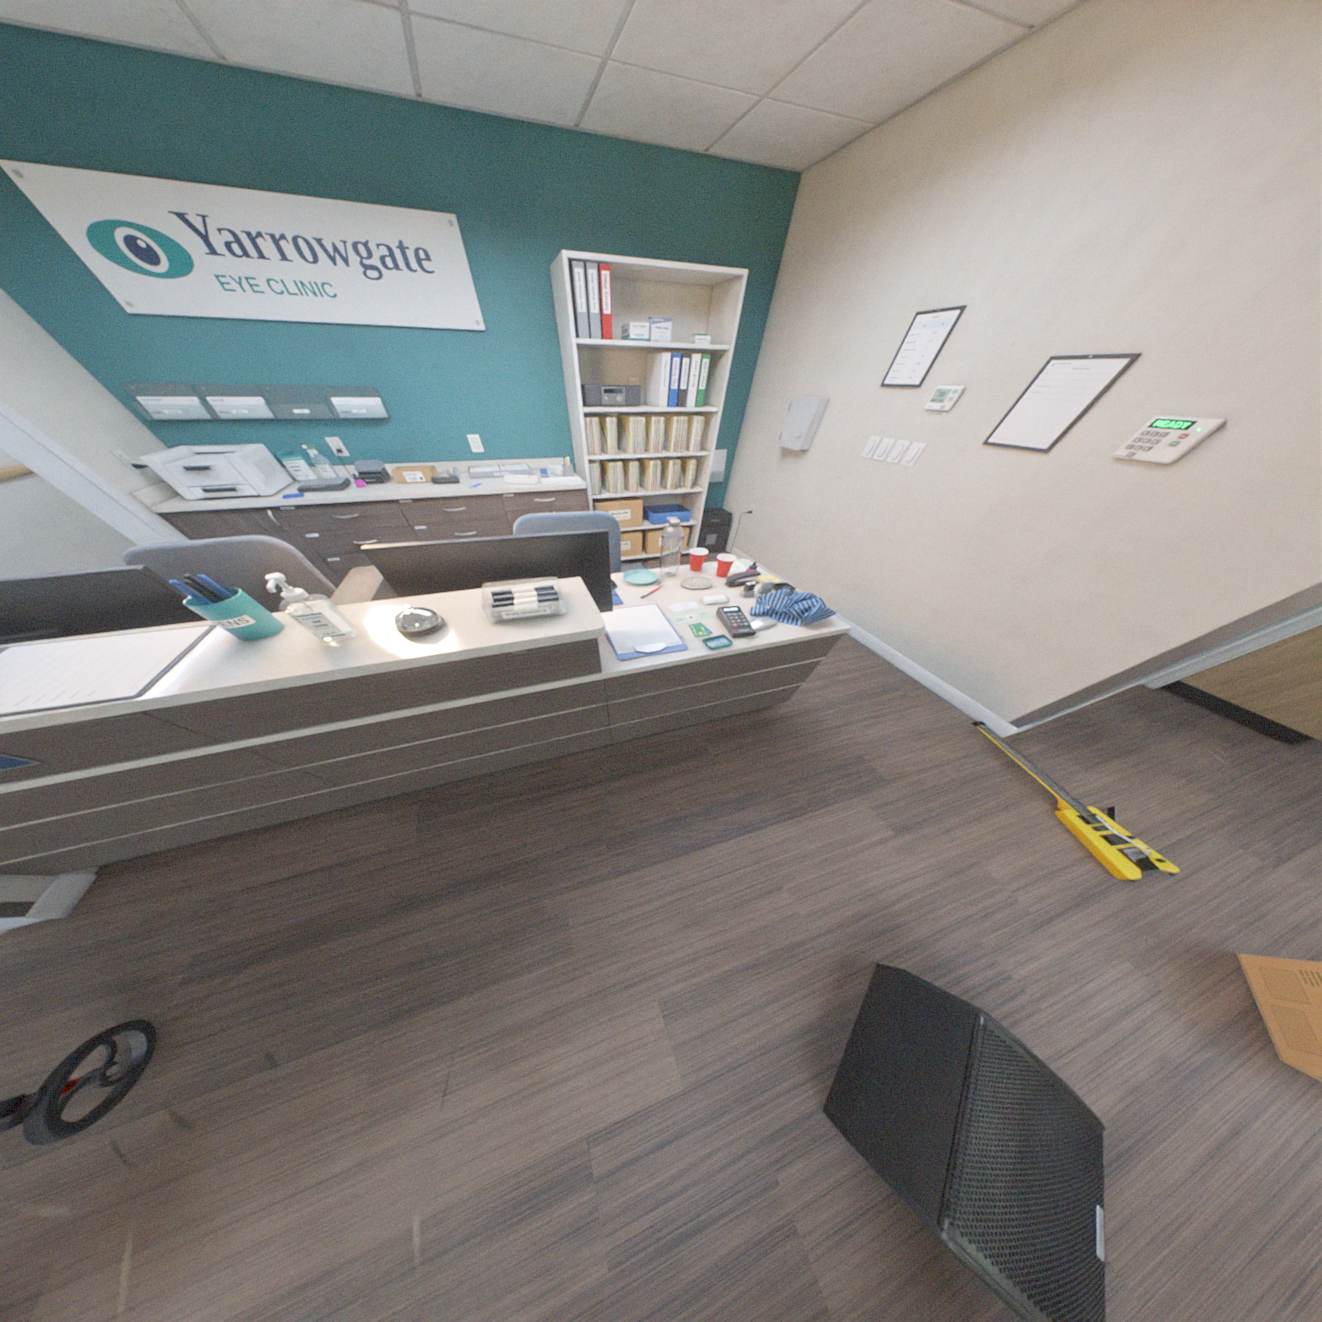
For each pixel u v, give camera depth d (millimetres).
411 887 1113
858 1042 827
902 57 1098
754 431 2532
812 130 1425
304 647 595
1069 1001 930
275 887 1108
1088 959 998
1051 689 1413
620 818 1298
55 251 1344
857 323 1678
